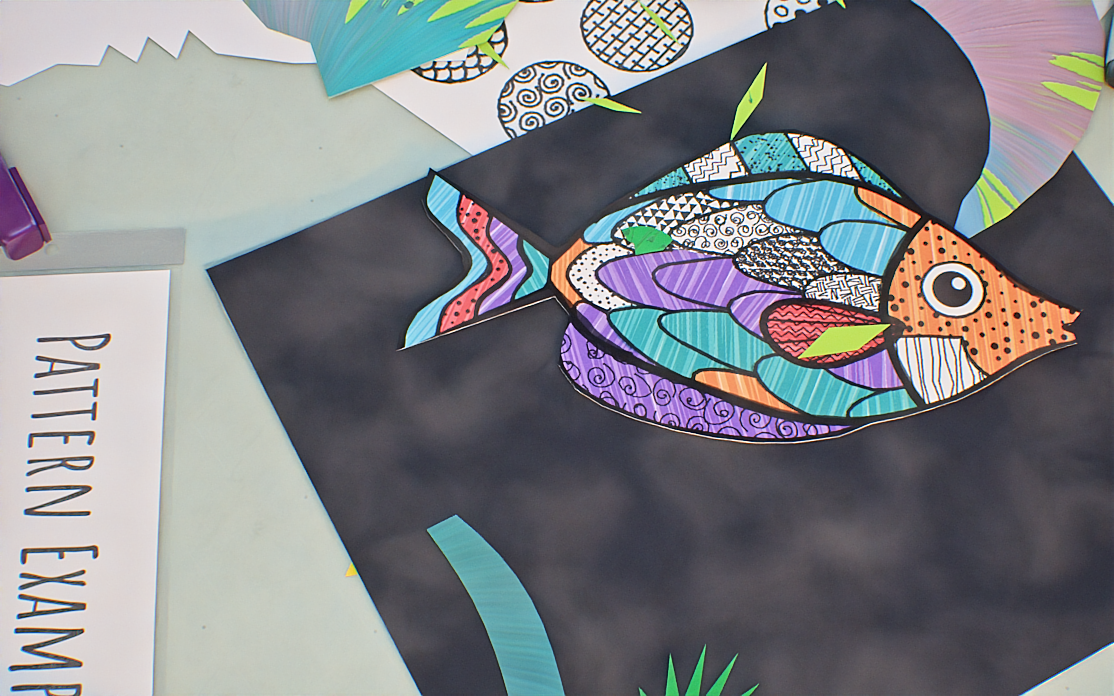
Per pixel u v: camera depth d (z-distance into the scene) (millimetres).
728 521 756
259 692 724
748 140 834
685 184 824
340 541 752
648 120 840
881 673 729
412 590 741
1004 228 818
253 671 727
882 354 789
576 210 819
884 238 813
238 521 755
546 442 770
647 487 762
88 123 839
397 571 745
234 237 814
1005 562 749
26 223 794
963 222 819
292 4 866
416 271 805
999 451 771
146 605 737
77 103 844
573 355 787
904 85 851
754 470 766
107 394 778
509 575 744
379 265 806
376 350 788
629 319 795
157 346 788
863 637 735
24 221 794
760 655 731
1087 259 812
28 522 752
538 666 728
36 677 723
